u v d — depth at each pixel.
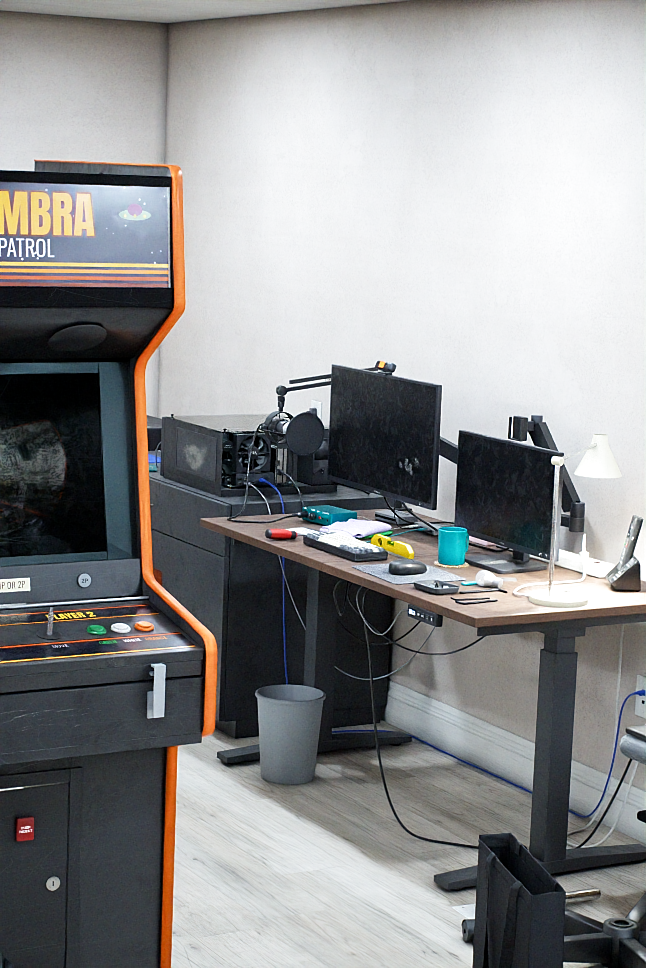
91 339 3.617
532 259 6.239
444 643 6.739
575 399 6.082
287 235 7.536
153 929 3.738
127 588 3.739
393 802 6.148
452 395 6.643
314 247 7.370
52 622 3.506
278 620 6.775
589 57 5.962
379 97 6.954
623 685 5.938
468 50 6.490
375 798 6.179
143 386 3.754
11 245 3.454
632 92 5.800
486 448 5.906
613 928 4.907
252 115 7.731
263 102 7.654
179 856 5.591
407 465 6.178
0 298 3.445
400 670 6.980
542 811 5.514
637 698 5.876
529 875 4.389
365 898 5.325
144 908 3.723
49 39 8.082
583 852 5.618
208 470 6.829
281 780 6.279
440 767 6.530
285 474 6.823
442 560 5.829
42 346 3.620
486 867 4.404
